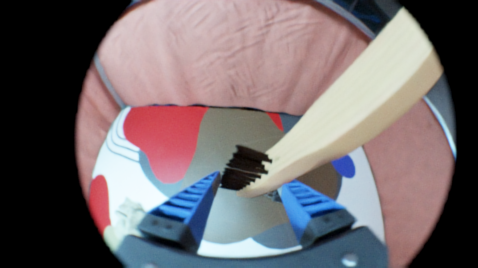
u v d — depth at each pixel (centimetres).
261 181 10.3
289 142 8.4
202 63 35.3
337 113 5.2
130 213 17.3
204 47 30.1
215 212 31.7
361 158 60.8
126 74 25.7
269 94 52.1
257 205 36.3
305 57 36.2
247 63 38.7
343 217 5.2
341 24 23.1
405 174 34.3
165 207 5.1
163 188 30.1
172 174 33.8
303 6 20.2
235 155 10.8
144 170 30.4
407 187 31.0
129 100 38.2
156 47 23.9
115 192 20.1
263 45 33.0
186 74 38.0
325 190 44.4
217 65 37.0
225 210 32.9
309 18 23.3
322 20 23.4
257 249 27.8
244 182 12.2
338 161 54.7
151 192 27.6
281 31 28.4
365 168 57.1
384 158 49.4
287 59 37.1
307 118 7.3
